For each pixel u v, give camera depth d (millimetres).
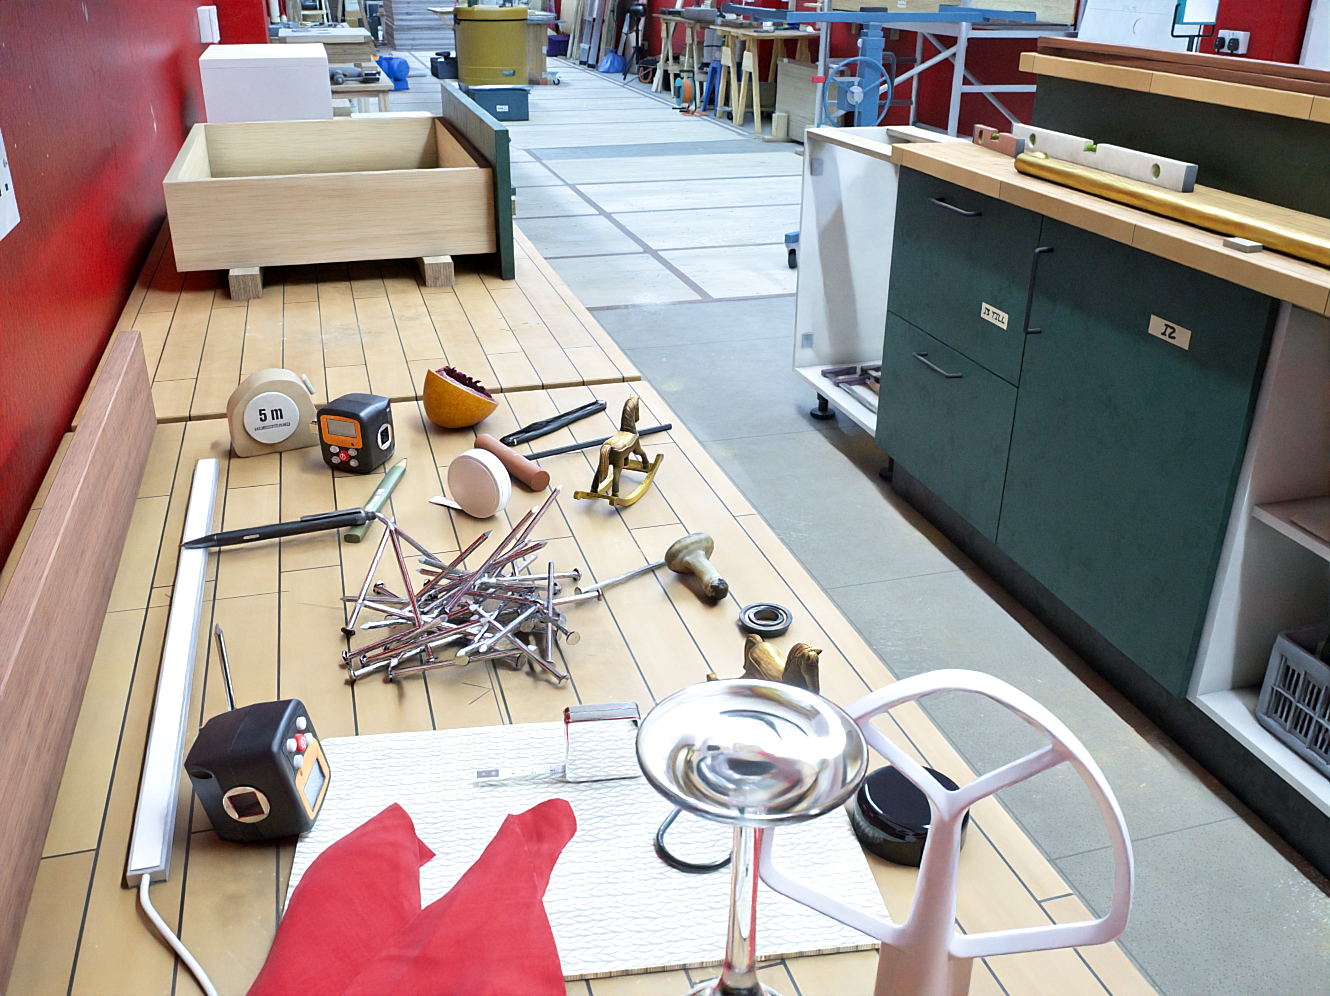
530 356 1247
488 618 676
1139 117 2417
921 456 2788
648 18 13852
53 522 674
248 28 3675
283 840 564
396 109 10487
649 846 559
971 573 2691
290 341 1287
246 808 551
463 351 1261
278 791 542
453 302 1436
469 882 513
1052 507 2289
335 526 850
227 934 509
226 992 481
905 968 433
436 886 533
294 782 547
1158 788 1996
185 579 778
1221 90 2118
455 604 732
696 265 5316
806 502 3030
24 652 562
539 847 548
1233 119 2169
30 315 982
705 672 702
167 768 598
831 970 496
